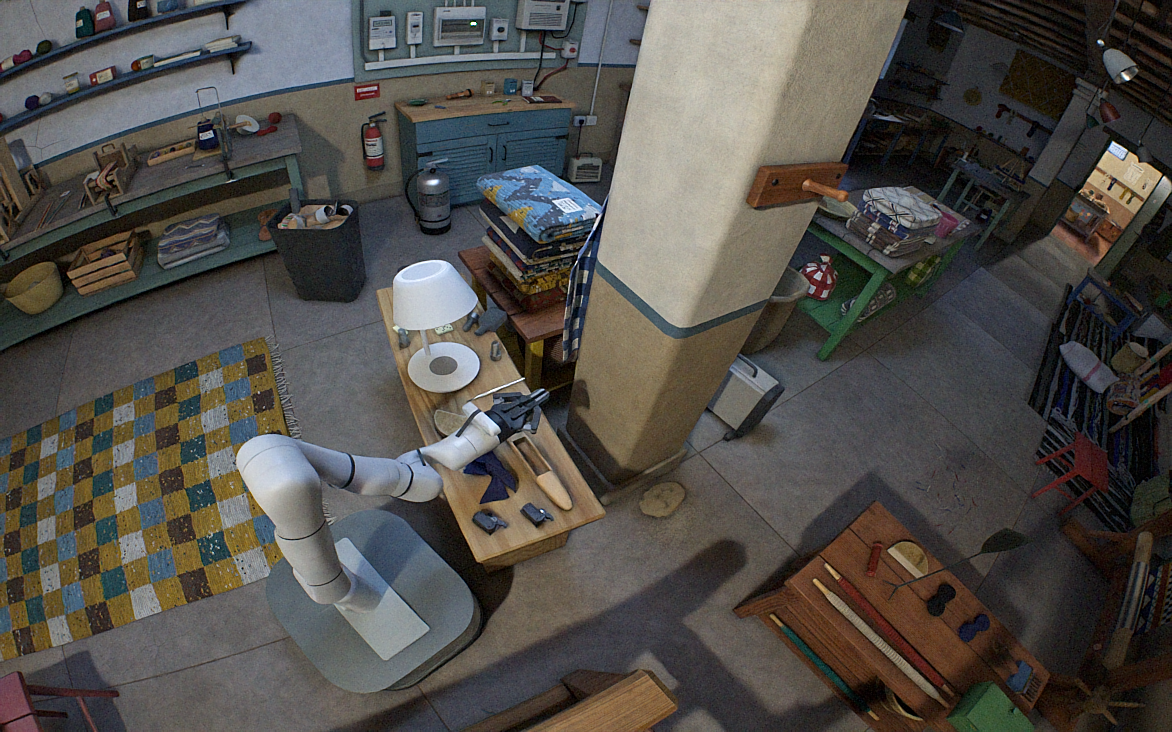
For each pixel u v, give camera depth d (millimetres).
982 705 622
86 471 1093
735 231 731
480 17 2170
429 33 2160
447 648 934
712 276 799
